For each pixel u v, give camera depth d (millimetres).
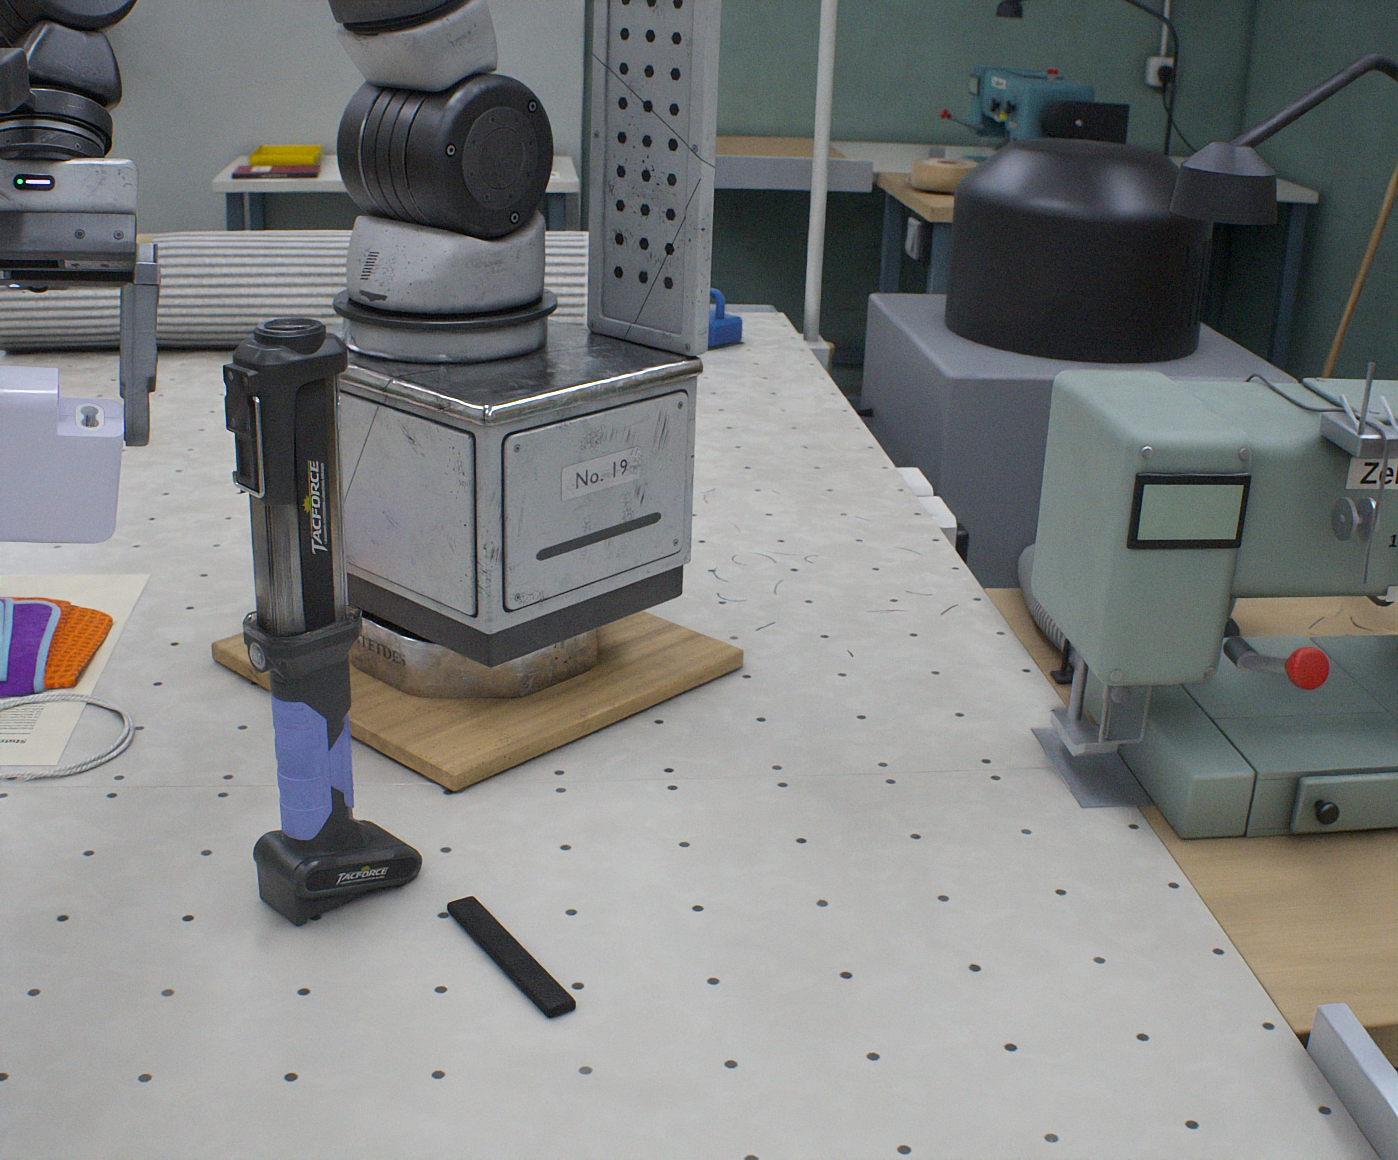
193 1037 844
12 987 871
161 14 4246
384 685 1217
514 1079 830
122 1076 809
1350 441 990
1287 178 4510
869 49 4579
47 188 731
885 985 920
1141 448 1002
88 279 770
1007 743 1207
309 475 872
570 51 4428
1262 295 4696
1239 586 1056
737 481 1748
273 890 955
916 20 4564
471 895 990
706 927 969
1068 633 1116
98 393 1981
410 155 1110
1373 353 4071
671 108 1150
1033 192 2027
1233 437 1010
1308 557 1054
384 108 1130
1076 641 1101
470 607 1117
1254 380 2030
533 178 1168
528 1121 799
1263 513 1038
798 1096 827
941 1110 819
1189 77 4716
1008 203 2039
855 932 970
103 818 1048
